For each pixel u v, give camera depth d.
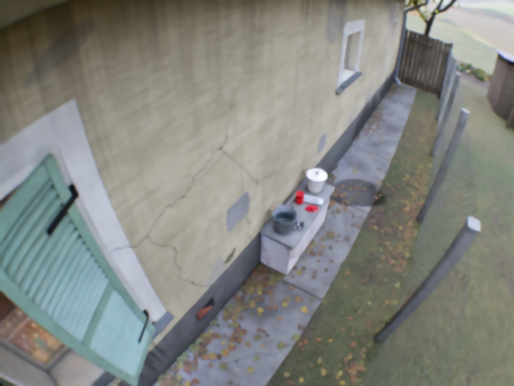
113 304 1.221
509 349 1.927
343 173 4.334
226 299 2.704
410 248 3.228
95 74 0.843
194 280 2.019
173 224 1.581
